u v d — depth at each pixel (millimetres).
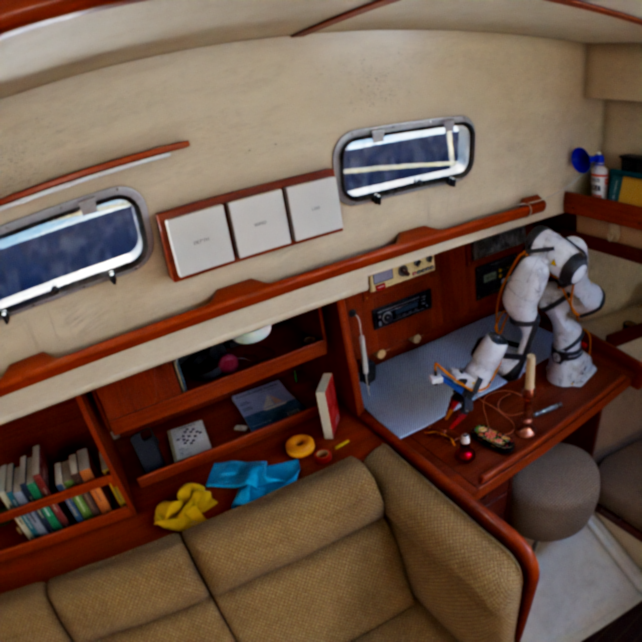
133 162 852
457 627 1169
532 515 1508
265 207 1034
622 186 1479
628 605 1476
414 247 1317
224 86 915
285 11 661
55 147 803
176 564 1174
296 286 1188
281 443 1658
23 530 1280
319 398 1576
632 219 1414
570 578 1610
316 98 1027
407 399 1842
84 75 763
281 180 1060
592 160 1509
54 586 1084
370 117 1118
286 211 1086
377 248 1330
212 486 1493
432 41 1084
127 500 1381
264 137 1018
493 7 753
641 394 1878
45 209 846
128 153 888
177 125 910
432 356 2092
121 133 860
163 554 1191
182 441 1719
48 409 1506
